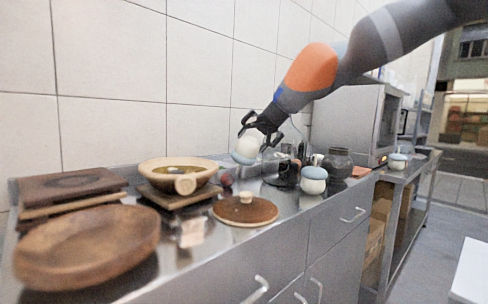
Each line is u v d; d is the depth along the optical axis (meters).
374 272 1.396
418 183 1.524
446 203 3.171
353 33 0.567
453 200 3.315
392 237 1.168
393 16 0.499
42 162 0.601
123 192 0.547
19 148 0.566
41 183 0.511
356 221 1.002
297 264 0.665
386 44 0.517
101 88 0.669
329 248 0.824
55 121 0.607
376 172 1.113
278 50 1.199
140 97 0.749
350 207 0.918
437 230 2.365
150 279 0.344
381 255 1.574
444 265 1.792
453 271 1.725
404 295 1.461
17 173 0.571
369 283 1.300
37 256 0.331
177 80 0.830
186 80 0.855
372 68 0.577
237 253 0.453
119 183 0.538
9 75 0.536
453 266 1.785
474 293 0.501
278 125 0.687
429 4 0.510
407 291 1.497
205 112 0.936
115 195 0.531
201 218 0.485
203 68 0.899
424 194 3.514
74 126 0.637
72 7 0.597
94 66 0.649
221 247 0.434
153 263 0.379
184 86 0.853
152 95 0.775
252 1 1.024
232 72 1.005
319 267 0.785
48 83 0.586
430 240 2.158
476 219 2.694
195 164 0.748
